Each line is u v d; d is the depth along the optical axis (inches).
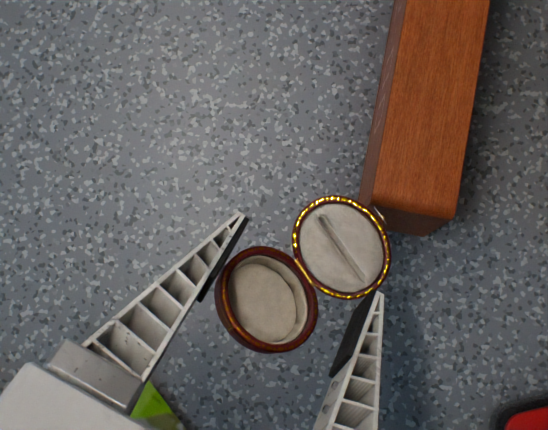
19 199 15.51
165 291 9.56
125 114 15.77
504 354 15.02
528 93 15.81
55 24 16.06
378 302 10.81
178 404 14.90
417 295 15.20
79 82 15.87
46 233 15.40
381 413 14.86
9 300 15.20
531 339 15.07
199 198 15.50
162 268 15.29
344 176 15.56
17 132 15.72
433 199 12.61
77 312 15.17
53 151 15.65
